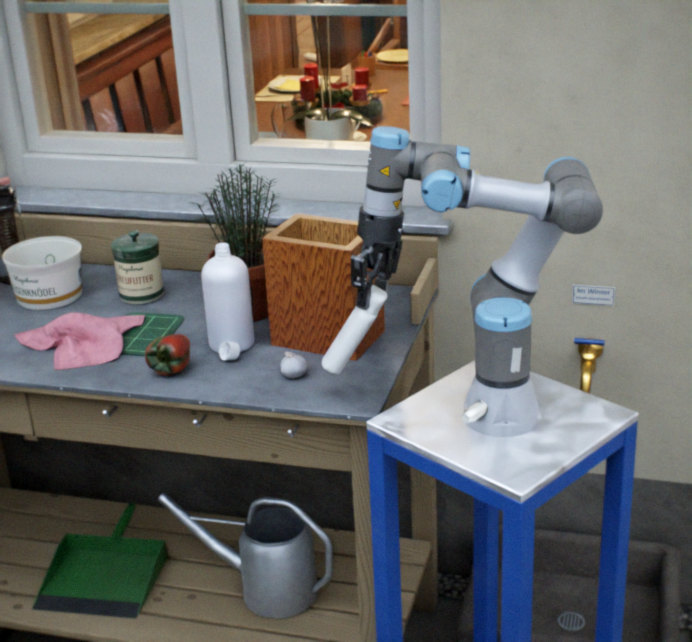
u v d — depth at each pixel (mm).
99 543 2739
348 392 2101
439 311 2645
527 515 1788
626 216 2433
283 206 2664
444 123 2449
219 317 2219
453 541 2917
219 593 2603
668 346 2536
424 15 2431
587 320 2559
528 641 1908
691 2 2216
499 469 1823
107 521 2861
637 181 2394
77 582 2647
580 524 2796
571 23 2291
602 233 2463
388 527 2044
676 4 2225
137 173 2776
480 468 1828
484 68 2376
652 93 2309
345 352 2008
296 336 2245
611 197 2424
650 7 2239
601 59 2306
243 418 2147
